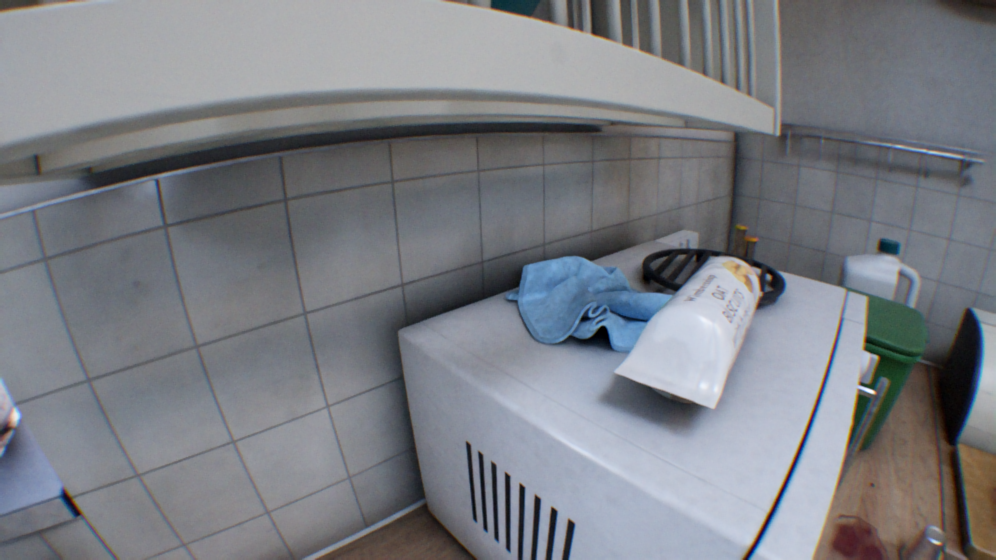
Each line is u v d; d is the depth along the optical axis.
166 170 0.244
